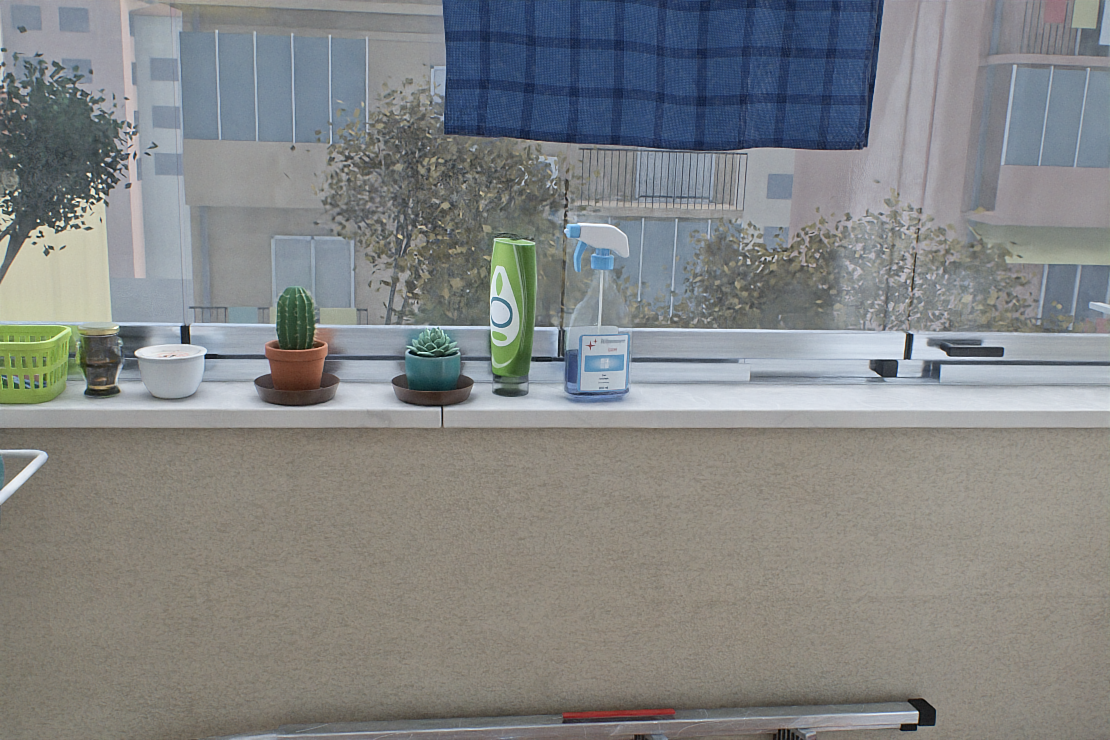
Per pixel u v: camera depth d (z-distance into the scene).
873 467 1.746
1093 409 1.729
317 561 1.672
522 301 1.629
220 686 1.700
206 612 1.669
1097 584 1.847
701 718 1.743
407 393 1.606
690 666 1.790
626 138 1.075
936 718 1.870
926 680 1.850
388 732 1.679
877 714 1.776
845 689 1.835
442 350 1.616
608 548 1.724
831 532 1.764
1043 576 1.830
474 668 1.745
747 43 1.068
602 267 1.627
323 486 1.645
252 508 1.640
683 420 1.647
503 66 1.056
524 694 1.766
